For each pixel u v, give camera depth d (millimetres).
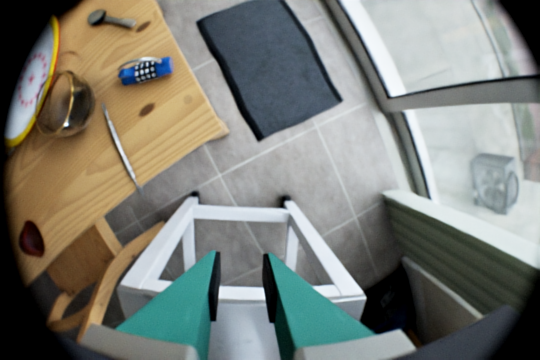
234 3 922
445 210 763
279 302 73
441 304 934
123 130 276
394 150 1120
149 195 1002
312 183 1093
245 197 1062
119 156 280
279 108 1020
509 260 400
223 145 1018
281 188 1077
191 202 884
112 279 513
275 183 1071
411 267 1133
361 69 1041
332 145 1080
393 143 1115
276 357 375
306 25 982
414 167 1097
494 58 1157
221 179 1037
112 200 286
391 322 1273
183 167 1007
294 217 813
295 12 966
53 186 266
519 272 364
